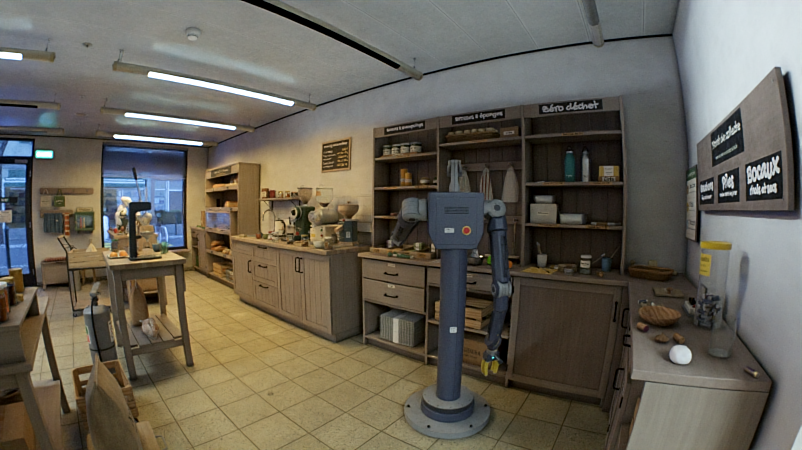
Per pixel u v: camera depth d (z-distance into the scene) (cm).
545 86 228.7
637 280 164.2
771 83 48.1
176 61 225.8
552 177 227.3
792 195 45.4
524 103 240.0
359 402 200.1
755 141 62.9
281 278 341.6
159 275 209.3
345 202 362.5
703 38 103.9
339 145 364.6
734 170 81.9
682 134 171.0
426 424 170.0
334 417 181.3
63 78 200.0
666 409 61.9
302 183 410.5
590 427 156.2
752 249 72.7
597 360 176.0
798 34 34.5
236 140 531.0
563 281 190.1
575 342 185.2
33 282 346.6
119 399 102.6
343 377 233.8
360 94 345.3
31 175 342.7
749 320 68.8
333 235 348.1
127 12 143.1
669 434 60.4
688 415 58.0
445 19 195.4
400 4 178.8
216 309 373.6
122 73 224.6
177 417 156.4
